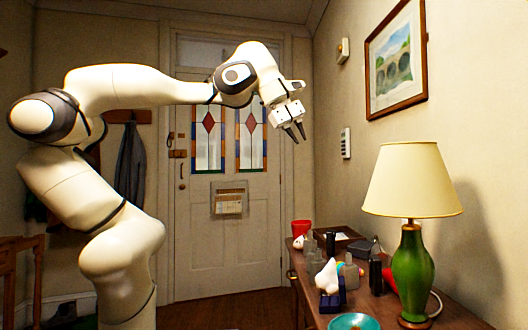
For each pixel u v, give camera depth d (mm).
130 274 606
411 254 659
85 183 634
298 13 2571
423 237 989
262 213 2670
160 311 2283
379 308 754
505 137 661
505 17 659
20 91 2091
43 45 2236
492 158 698
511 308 649
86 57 2315
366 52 1449
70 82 630
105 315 620
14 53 2041
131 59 2409
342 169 1915
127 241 596
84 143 681
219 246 2547
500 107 674
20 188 2087
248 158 2671
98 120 702
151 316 675
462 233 801
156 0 2321
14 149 2037
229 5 2417
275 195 2708
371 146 1430
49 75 2237
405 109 1102
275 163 2723
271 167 2710
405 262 655
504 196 665
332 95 2153
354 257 1156
